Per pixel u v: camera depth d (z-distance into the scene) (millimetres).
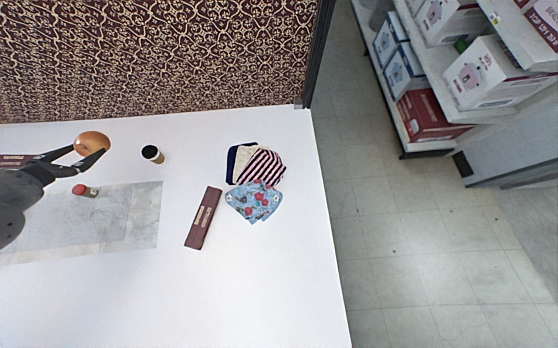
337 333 703
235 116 1040
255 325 718
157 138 1007
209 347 700
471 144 1550
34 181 494
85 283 783
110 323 735
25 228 866
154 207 881
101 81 843
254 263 791
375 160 1735
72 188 924
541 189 1611
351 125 1867
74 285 782
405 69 1585
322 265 781
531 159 1252
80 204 896
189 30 677
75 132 1033
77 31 665
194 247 787
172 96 947
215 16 643
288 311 730
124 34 677
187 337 711
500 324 1317
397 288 1391
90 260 812
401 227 1533
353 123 1874
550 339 1293
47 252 828
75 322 740
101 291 771
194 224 819
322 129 1860
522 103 1221
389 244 1492
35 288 785
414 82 1566
